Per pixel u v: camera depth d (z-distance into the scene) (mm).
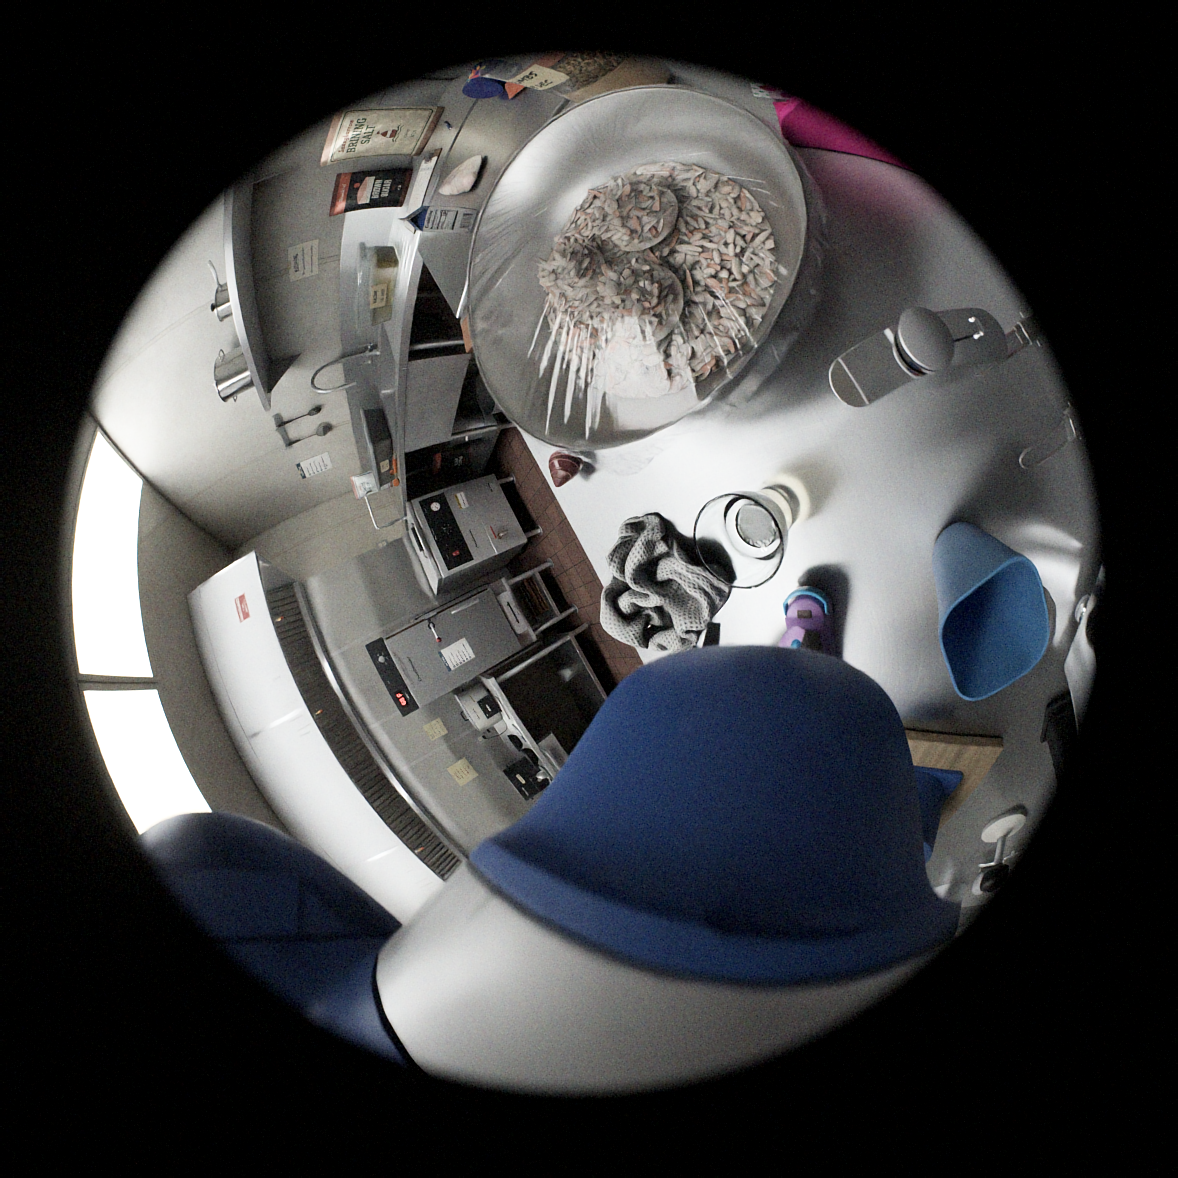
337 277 571
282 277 355
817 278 86
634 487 305
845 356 63
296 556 1848
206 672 735
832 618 180
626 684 60
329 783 1013
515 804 2224
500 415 2105
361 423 1594
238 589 988
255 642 1000
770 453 184
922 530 109
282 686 1039
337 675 1839
